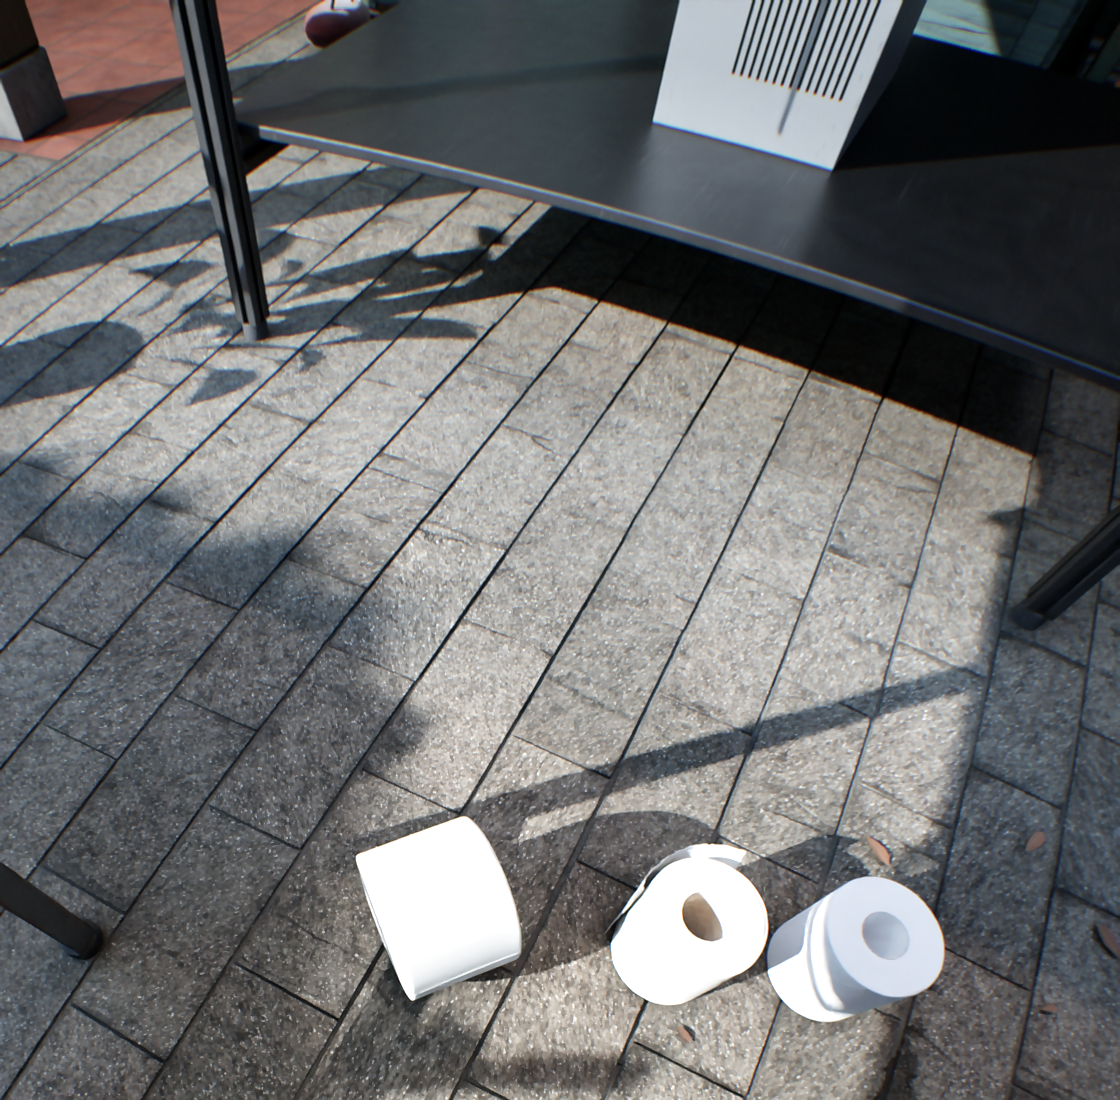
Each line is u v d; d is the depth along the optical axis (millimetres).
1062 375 886
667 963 498
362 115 690
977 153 667
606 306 930
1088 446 832
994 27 864
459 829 500
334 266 974
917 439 829
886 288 564
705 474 801
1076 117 708
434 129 674
